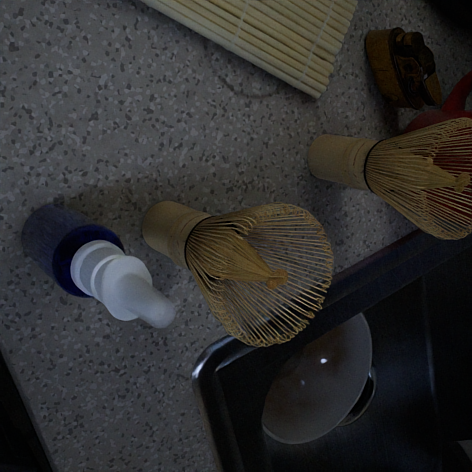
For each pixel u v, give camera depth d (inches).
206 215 12.50
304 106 15.41
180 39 13.27
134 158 13.27
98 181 12.94
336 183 16.51
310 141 15.74
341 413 25.36
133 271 9.54
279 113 15.05
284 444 27.56
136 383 14.46
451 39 17.73
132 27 12.65
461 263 27.94
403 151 12.69
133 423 14.64
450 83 18.08
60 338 13.21
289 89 15.06
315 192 16.18
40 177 12.28
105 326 13.72
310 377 26.38
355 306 17.74
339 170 14.82
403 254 18.29
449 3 16.63
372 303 18.11
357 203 17.07
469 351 29.72
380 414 30.74
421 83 15.37
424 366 31.85
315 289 16.78
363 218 17.32
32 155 12.11
